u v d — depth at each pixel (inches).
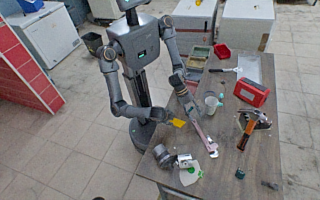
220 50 64.66
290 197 60.67
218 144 40.70
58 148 83.48
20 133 92.08
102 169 74.28
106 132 86.71
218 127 43.70
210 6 93.99
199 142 41.56
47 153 82.30
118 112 41.57
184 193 36.17
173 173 37.40
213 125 44.24
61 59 133.96
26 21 107.43
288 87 93.55
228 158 38.27
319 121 78.52
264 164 36.64
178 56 47.79
